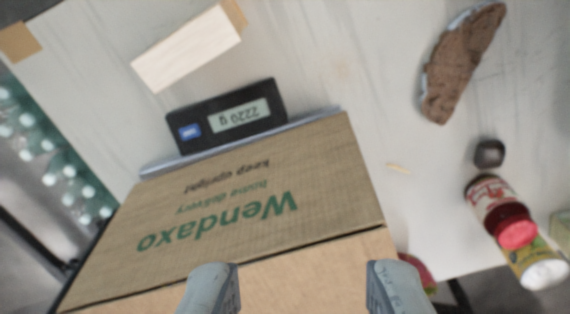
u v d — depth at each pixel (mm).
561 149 564
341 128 448
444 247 685
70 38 478
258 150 489
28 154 1043
